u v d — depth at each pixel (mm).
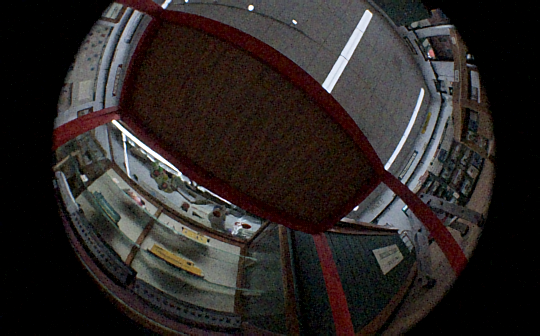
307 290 255
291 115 275
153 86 210
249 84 242
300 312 182
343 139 304
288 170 336
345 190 383
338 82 2307
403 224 2323
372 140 2932
